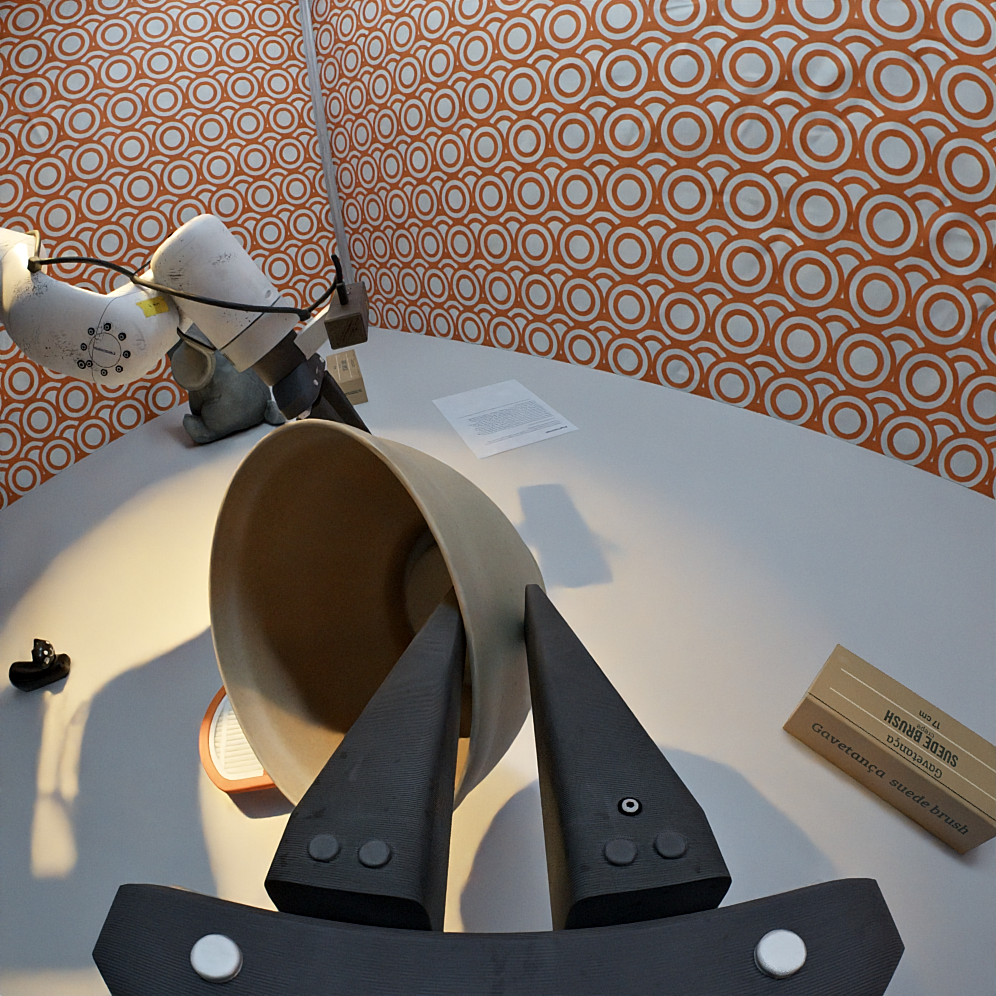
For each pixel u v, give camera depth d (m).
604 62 0.492
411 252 0.953
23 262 0.238
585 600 0.406
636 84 0.488
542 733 0.085
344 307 0.362
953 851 0.172
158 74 0.577
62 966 0.142
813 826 0.222
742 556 0.424
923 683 0.279
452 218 0.831
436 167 0.784
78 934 0.166
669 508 0.493
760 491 0.499
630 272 0.669
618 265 0.675
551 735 0.077
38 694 0.335
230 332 0.347
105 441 0.818
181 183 0.735
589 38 0.479
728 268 0.565
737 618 0.368
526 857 0.242
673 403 0.686
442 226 0.858
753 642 0.347
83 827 0.237
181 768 0.291
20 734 0.295
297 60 0.769
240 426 0.741
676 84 0.457
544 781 0.079
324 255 1.065
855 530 0.429
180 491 0.623
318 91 0.834
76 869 0.207
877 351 0.479
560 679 0.092
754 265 0.538
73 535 0.561
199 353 0.658
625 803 0.058
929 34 0.218
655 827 0.054
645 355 0.731
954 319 0.385
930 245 0.365
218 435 0.735
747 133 0.442
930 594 0.345
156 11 0.490
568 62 0.521
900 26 0.236
